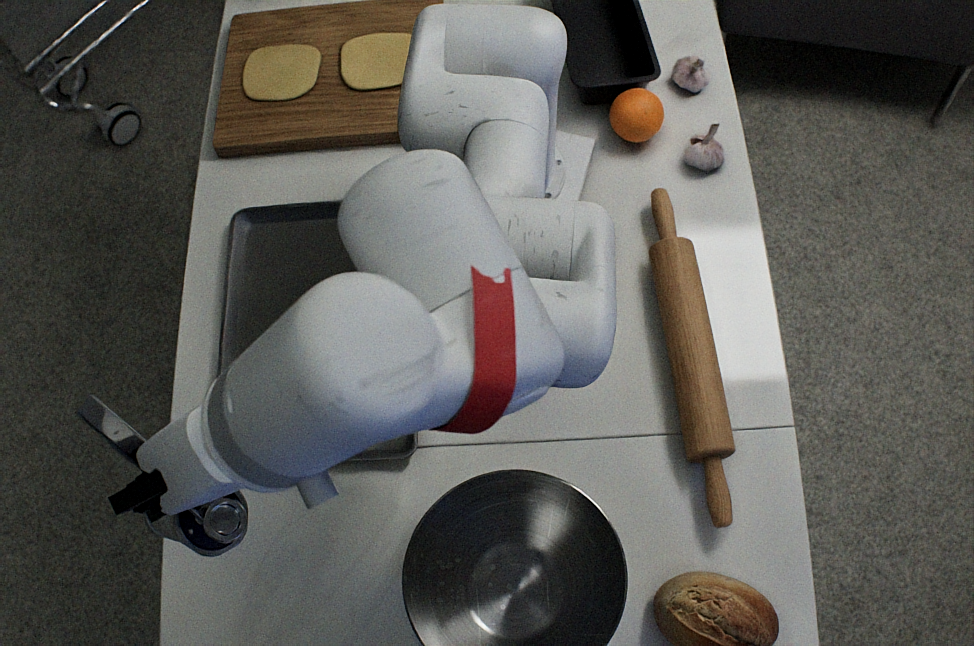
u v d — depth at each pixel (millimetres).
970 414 1946
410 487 1086
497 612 1025
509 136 873
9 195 2298
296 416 391
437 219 429
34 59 2132
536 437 1102
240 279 1198
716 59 1307
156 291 2158
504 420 1112
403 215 428
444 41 942
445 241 428
